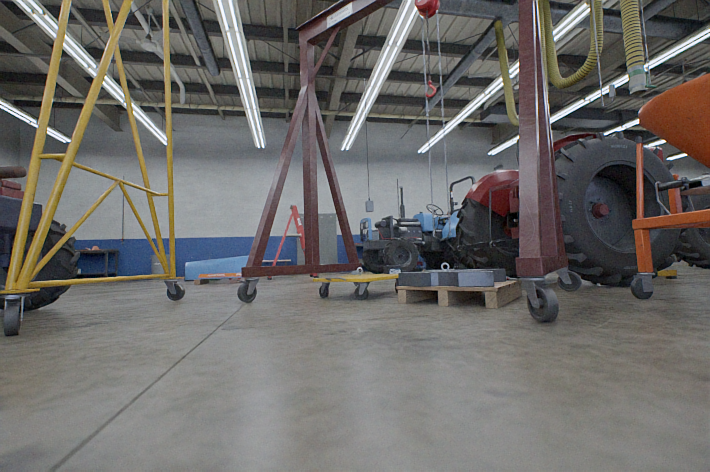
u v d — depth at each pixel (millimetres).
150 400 693
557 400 623
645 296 1917
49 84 1923
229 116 10404
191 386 767
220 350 1091
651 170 2775
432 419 566
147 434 550
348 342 1138
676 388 658
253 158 10433
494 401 629
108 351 1132
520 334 1165
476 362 868
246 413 615
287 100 9278
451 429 531
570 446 472
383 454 469
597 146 2711
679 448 458
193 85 8849
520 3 2048
